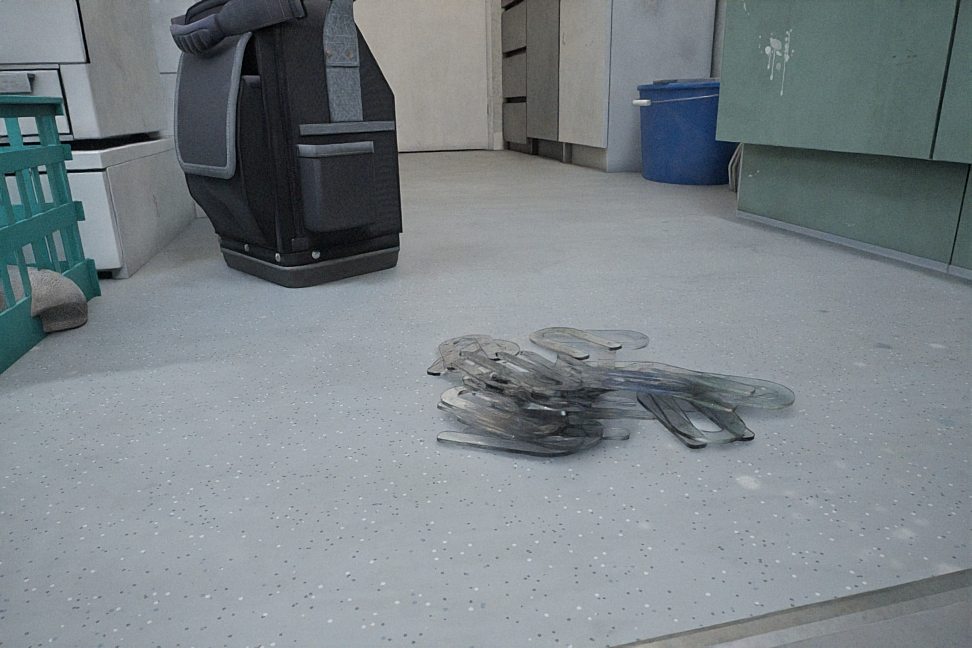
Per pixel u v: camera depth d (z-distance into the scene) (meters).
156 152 1.168
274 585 0.331
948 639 0.287
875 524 0.367
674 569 0.336
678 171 1.845
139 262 1.010
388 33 3.096
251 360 0.629
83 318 0.745
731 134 1.225
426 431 0.485
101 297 0.856
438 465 0.439
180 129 0.896
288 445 0.469
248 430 0.492
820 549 0.348
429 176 2.202
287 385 0.571
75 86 0.887
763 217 1.255
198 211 1.462
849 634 0.292
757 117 1.146
